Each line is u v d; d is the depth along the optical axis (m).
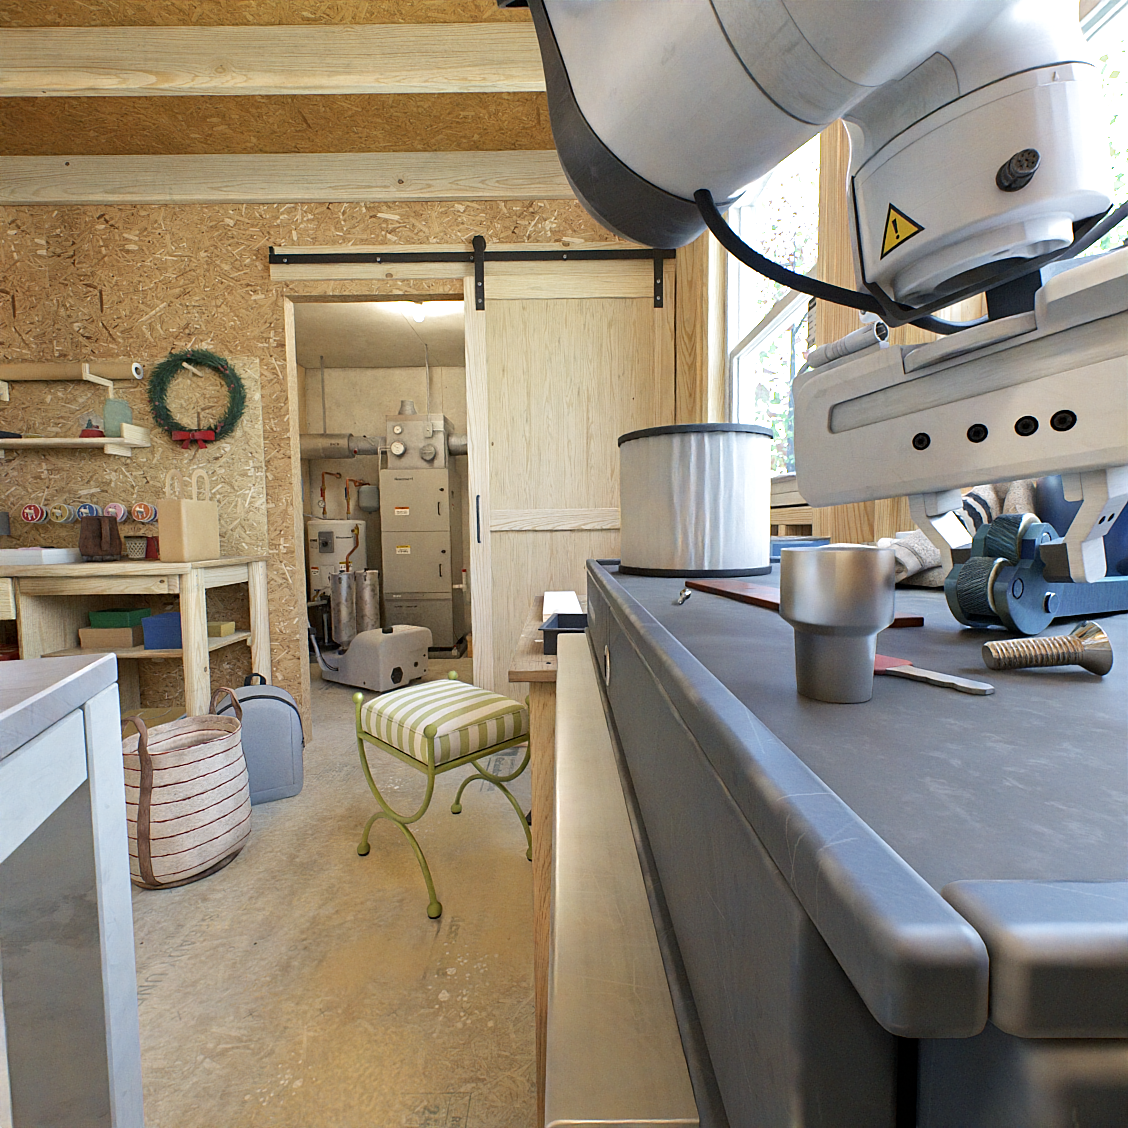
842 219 1.046
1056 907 0.062
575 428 2.483
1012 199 0.209
